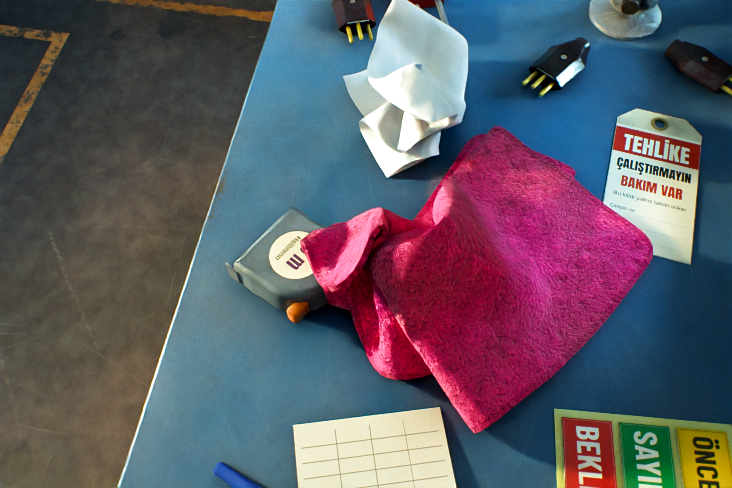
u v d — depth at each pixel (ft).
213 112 6.216
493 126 1.987
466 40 2.157
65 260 5.464
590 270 1.737
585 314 1.681
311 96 2.042
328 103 2.029
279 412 1.574
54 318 5.217
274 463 1.518
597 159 1.929
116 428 4.807
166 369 1.624
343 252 1.604
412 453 1.514
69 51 6.585
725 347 1.654
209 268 1.757
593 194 1.871
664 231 1.810
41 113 6.207
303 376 1.616
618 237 1.784
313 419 1.566
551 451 1.532
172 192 5.786
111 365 5.034
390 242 1.580
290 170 1.909
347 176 1.899
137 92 6.332
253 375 1.617
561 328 1.657
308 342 1.658
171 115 6.198
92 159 5.954
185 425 1.559
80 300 5.292
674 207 1.847
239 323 1.682
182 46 6.620
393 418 1.555
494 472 1.509
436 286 1.520
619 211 1.840
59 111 6.218
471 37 2.163
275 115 2.006
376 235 1.499
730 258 1.774
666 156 1.931
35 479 4.637
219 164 5.930
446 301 1.547
